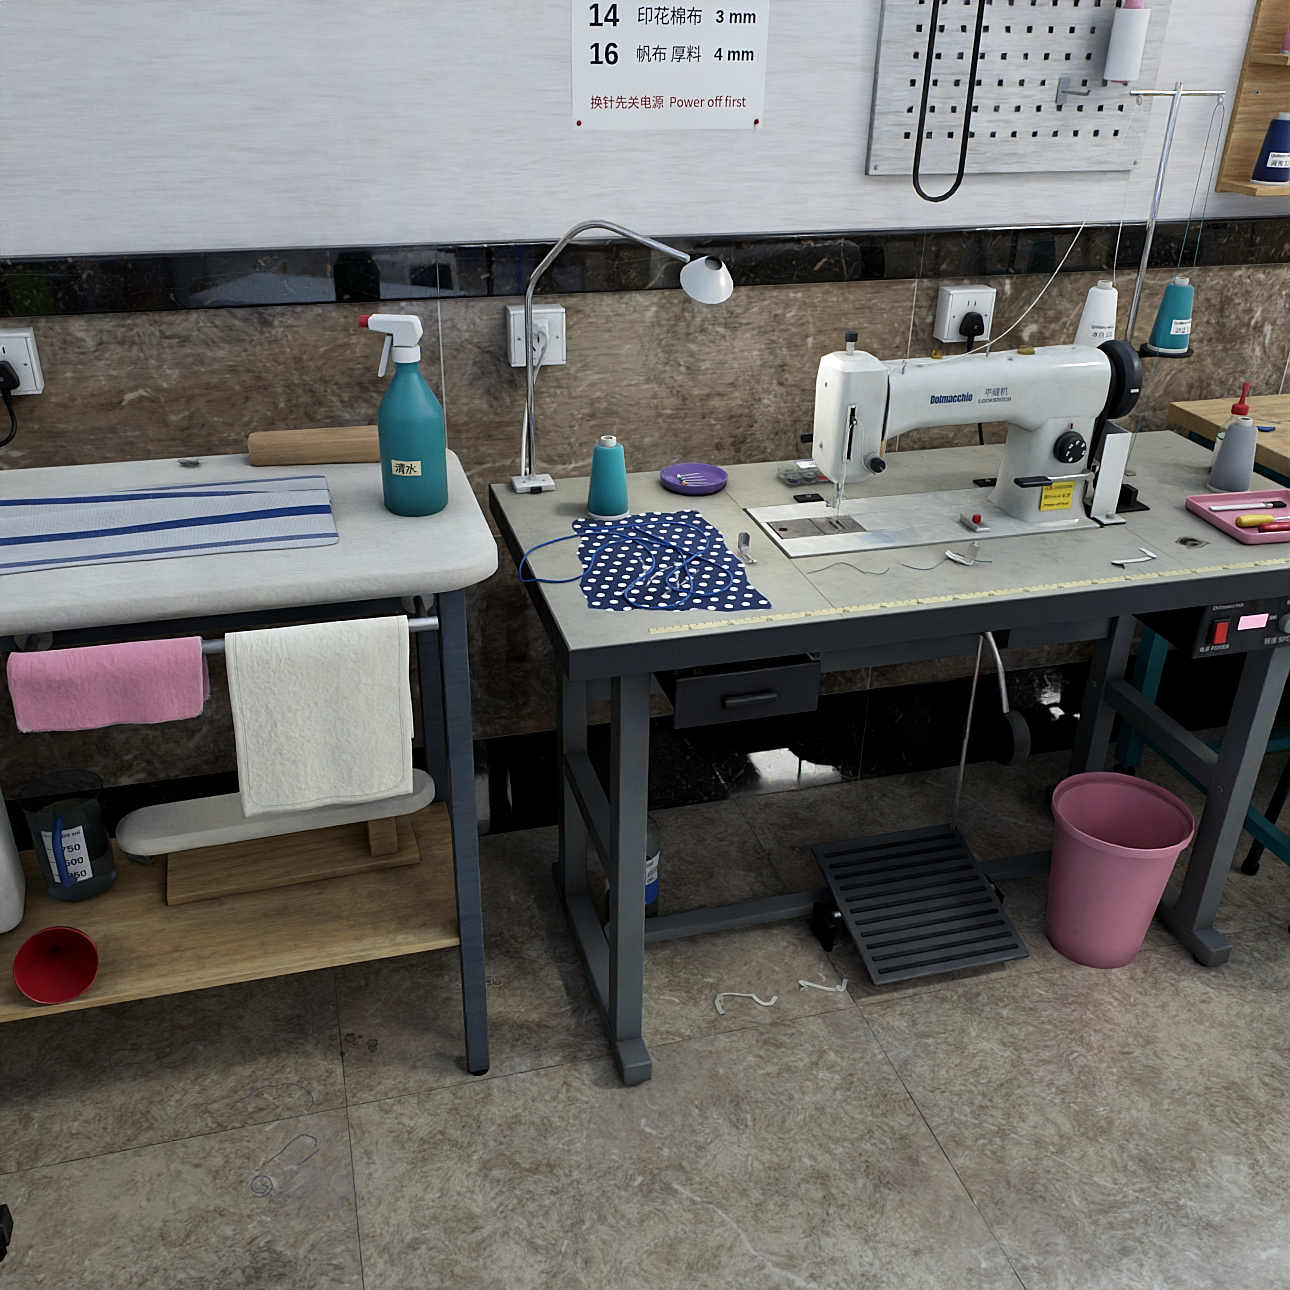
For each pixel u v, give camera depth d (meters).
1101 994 2.043
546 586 1.593
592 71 1.837
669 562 1.664
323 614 1.465
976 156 2.038
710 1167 1.732
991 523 1.801
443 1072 1.873
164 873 1.857
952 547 1.726
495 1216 1.657
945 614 1.564
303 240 1.838
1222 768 1.994
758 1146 1.765
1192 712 2.747
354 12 1.721
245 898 1.810
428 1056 1.901
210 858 1.868
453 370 1.966
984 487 1.930
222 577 1.389
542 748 2.333
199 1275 1.575
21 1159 1.723
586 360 2.016
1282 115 2.099
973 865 2.194
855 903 2.110
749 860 2.339
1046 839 2.413
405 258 1.860
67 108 1.683
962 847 2.222
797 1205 1.681
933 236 2.067
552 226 1.925
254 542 1.468
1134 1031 1.972
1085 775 2.129
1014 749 1.769
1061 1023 1.985
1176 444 2.135
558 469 2.090
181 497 1.532
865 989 2.044
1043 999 2.031
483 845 2.365
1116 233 2.155
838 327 2.108
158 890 1.823
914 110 1.976
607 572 1.632
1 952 1.702
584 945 2.051
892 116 1.971
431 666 1.914
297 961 1.697
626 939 1.776
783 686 1.558
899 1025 1.975
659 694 2.353
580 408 2.051
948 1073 1.889
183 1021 1.955
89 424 1.857
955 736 2.594
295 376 1.905
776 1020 1.979
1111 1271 1.602
